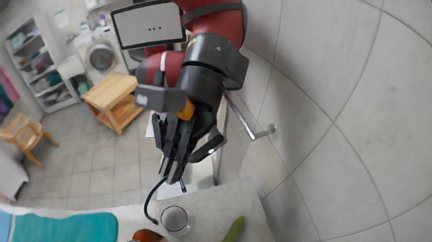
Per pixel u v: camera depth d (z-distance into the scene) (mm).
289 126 313
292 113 294
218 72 210
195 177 1379
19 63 1628
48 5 1401
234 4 187
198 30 210
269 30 282
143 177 1445
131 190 1360
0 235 272
